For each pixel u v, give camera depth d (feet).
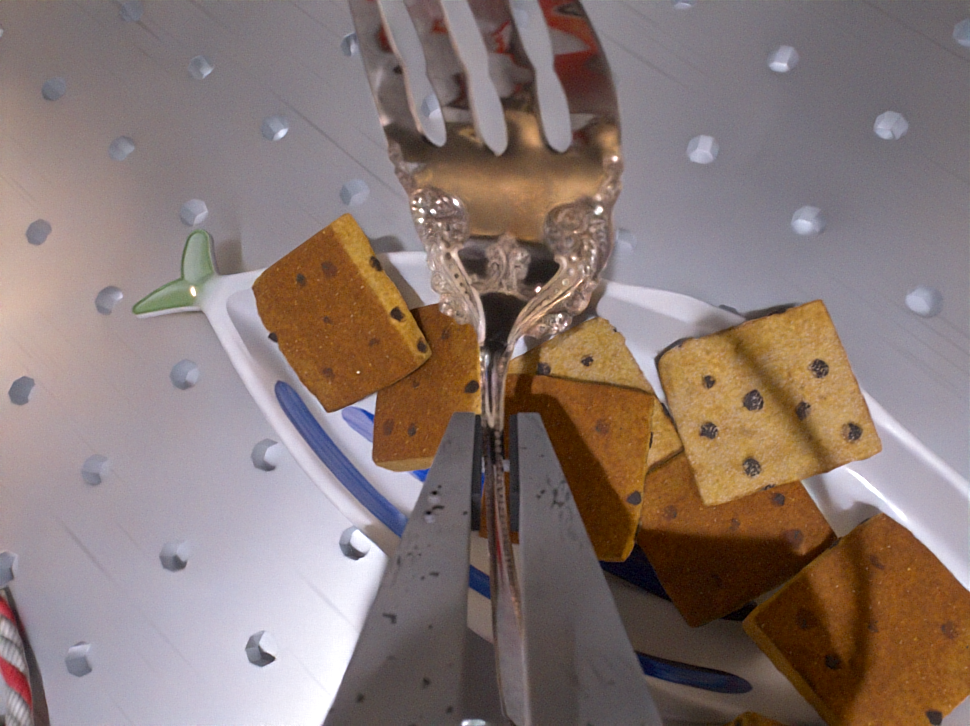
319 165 1.089
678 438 0.847
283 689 0.925
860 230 0.964
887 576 0.748
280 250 1.065
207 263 0.967
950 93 0.991
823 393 0.777
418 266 0.917
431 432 0.835
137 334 1.064
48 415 1.052
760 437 0.783
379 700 0.387
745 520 0.819
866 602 0.740
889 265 0.949
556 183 0.523
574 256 0.544
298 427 0.898
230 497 0.991
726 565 0.812
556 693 0.391
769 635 0.740
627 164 1.027
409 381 0.881
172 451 1.016
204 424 1.019
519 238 0.565
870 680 0.711
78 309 1.085
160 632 0.961
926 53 1.008
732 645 0.835
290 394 0.932
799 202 0.983
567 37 0.448
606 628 0.429
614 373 0.863
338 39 1.134
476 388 0.808
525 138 0.516
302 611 0.944
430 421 0.840
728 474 0.787
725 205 0.995
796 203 0.983
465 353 0.829
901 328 0.929
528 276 0.569
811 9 1.045
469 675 0.901
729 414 0.791
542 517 0.514
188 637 0.955
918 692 0.703
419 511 0.519
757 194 0.993
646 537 0.832
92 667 1.002
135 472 1.016
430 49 0.503
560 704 0.385
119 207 1.116
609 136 0.482
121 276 1.089
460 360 0.831
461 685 0.416
